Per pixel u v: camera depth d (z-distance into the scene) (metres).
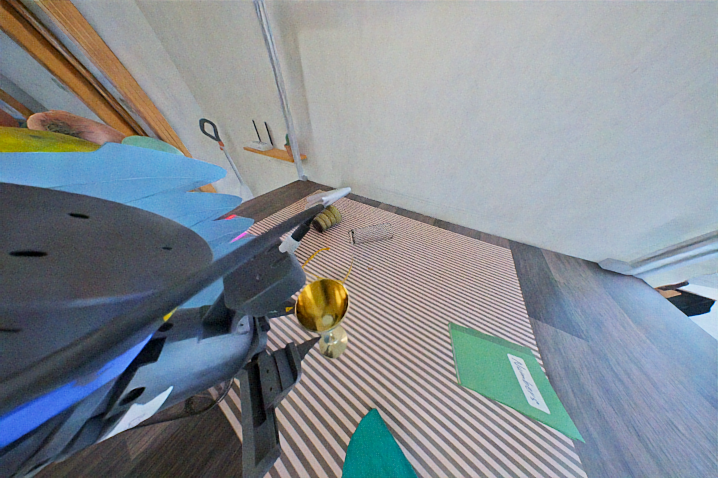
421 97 0.614
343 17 0.611
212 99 1.237
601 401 0.301
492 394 0.280
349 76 0.694
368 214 0.716
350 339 0.340
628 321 0.404
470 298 0.420
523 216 0.668
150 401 0.092
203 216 0.313
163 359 0.093
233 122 1.265
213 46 0.972
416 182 0.801
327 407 0.268
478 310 0.396
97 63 1.054
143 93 1.162
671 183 0.497
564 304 0.423
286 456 0.237
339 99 0.765
